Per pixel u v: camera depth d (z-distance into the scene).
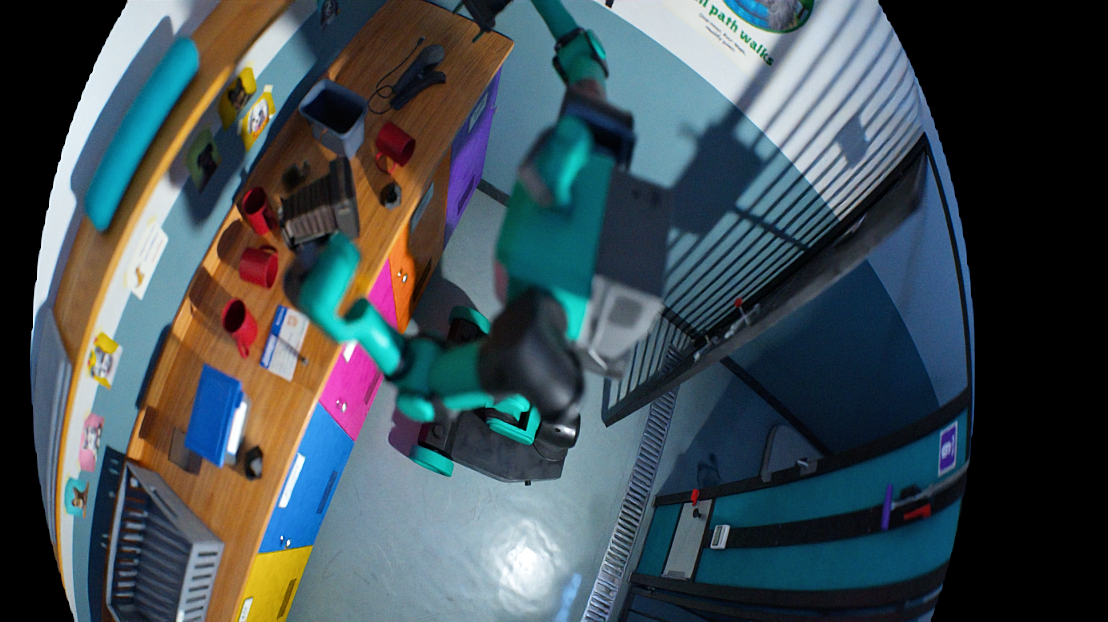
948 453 0.445
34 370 0.311
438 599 1.833
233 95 0.856
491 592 1.879
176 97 0.526
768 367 2.132
